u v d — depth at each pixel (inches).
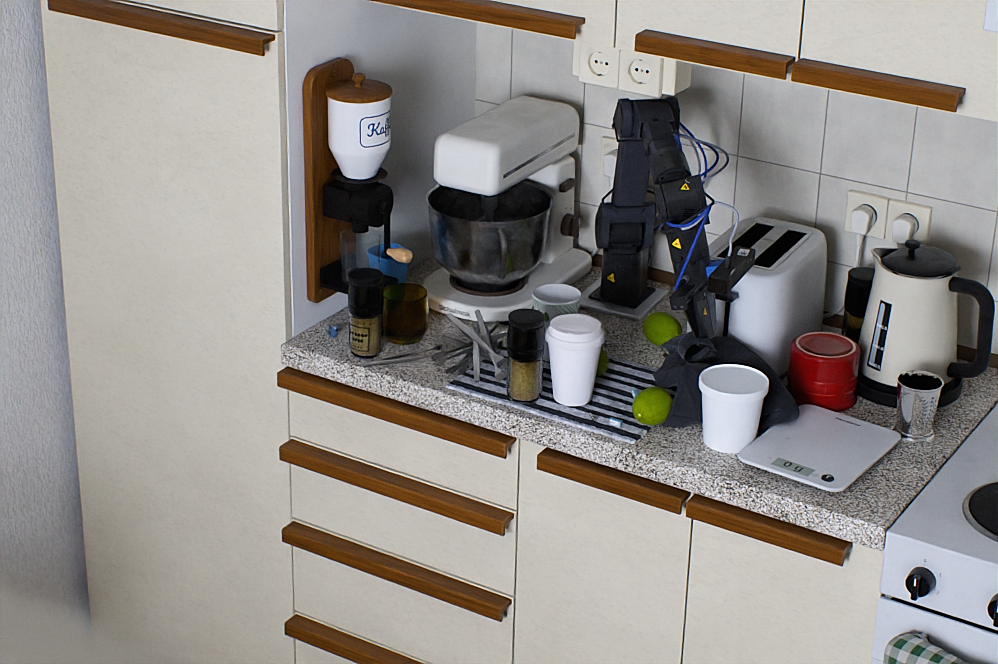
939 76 103.86
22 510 136.82
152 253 127.55
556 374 114.56
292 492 128.32
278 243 121.06
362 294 118.98
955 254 120.84
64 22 124.45
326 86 119.40
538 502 116.91
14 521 136.38
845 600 107.22
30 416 135.14
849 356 114.64
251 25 115.99
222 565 134.75
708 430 110.76
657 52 111.23
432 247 127.65
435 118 132.74
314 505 127.61
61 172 129.57
